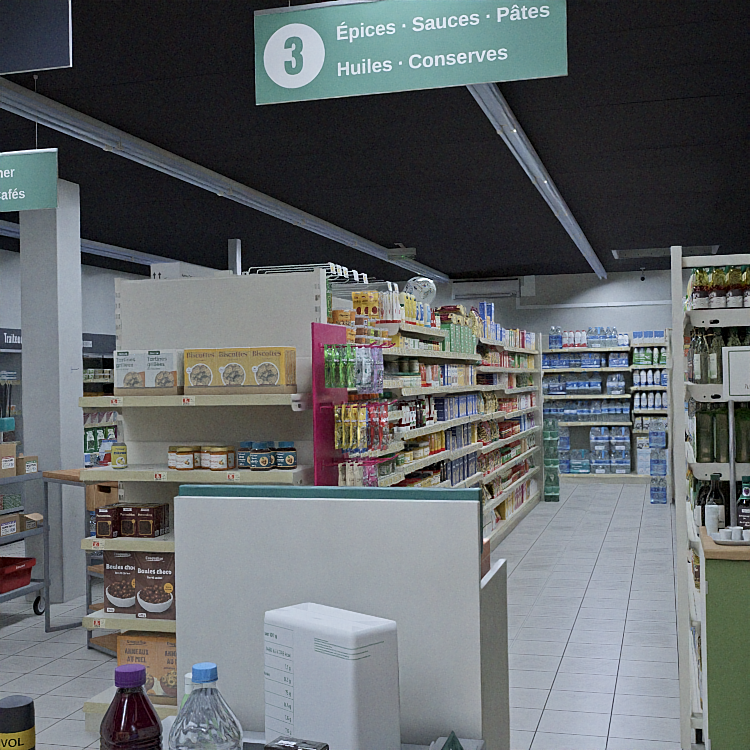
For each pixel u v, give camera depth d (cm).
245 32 422.6
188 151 640.5
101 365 1261.5
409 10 288.3
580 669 529.8
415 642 187.4
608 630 608.7
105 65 463.2
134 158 608.0
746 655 360.0
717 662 362.6
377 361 458.2
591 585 738.3
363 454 514.5
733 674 361.2
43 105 505.8
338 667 161.9
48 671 544.1
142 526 450.8
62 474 609.0
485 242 1108.2
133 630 457.9
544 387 1440.5
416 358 641.2
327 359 432.1
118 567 455.5
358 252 1176.4
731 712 361.4
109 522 449.3
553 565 817.8
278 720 172.6
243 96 518.0
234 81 491.9
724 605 362.0
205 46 439.4
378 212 892.3
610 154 672.2
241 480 428.1
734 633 361.1
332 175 725.4
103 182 735.0
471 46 283.6
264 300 464.0
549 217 938.8
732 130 611.3
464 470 786.1
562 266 1372.2
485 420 864.2
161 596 442.5
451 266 1347.5
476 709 184.4
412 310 640.6
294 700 169.5
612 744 422.2
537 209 892.4
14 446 654.9
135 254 1121.7
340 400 463.3
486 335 899.6
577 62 471.6
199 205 839.4
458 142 629.5
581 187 790.2
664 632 601.6
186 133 593.8
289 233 1012.2
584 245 1057.1
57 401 711.9
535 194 816.9
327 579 191.9
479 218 937.1
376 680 163.0
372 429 456.2
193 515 199.3
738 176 756.8
